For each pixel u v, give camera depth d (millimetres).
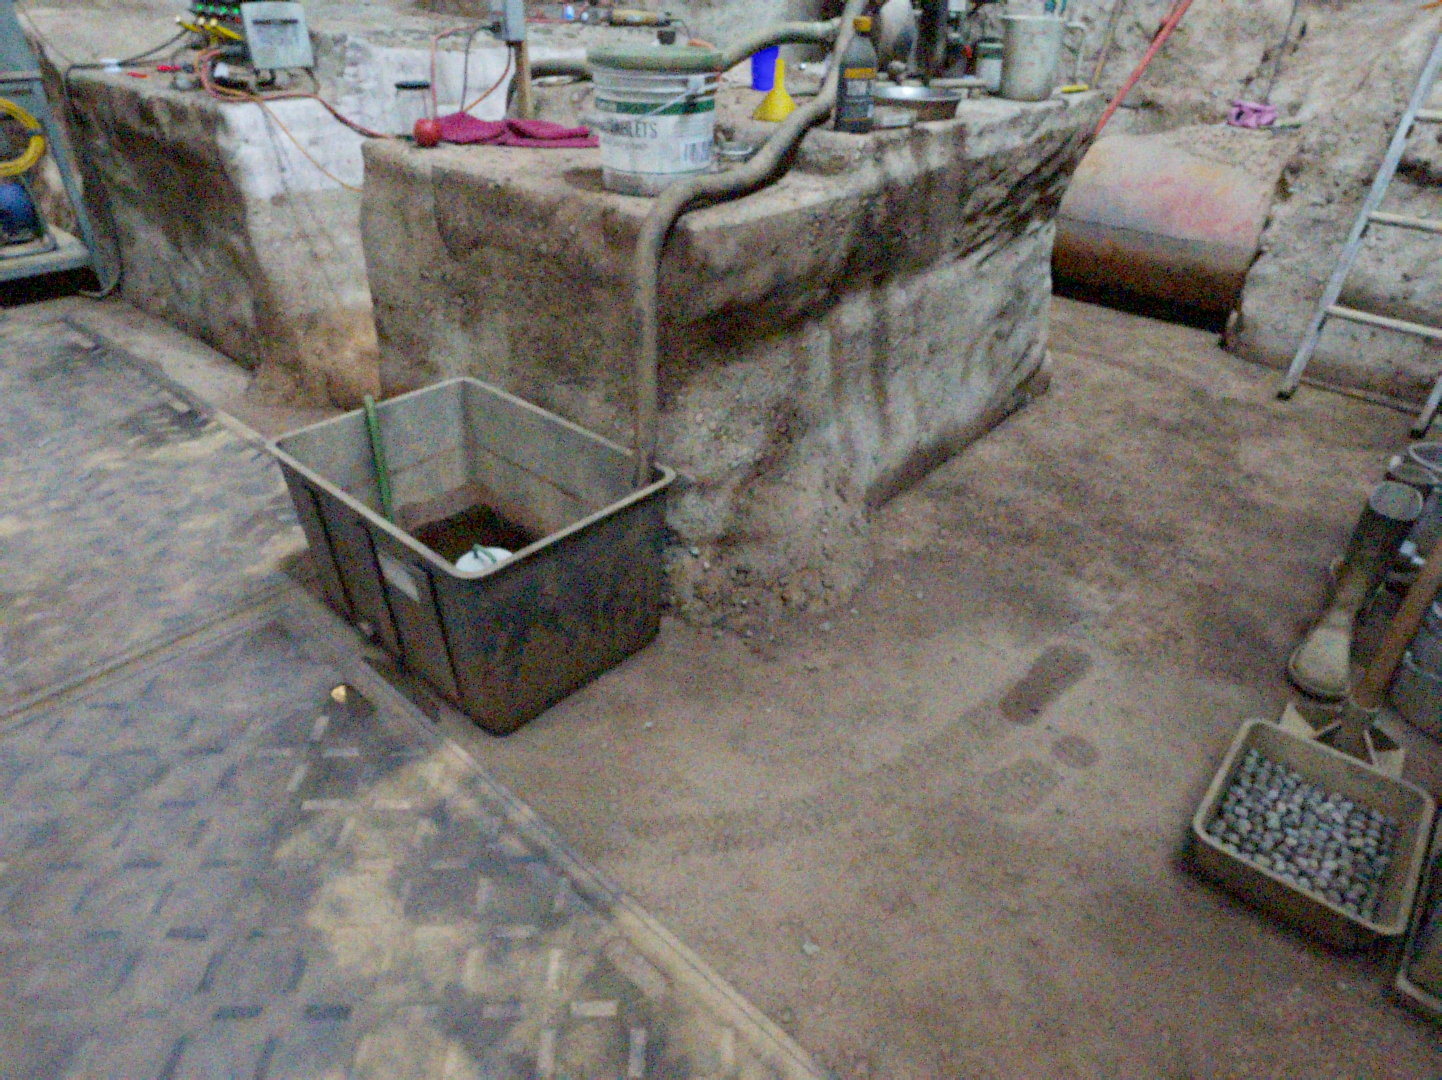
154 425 2784
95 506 2372
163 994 1267
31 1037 1213
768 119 1978
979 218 2356
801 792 1604
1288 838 1483
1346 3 4366
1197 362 3419
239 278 3075
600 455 1887
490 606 1516
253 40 2708
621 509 1673
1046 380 3106
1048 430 2887
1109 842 1527
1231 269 3446
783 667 1893
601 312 1886
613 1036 1229
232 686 1801
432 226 2121
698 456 1918
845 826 1542
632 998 1275
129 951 1320
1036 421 2942
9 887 1403
